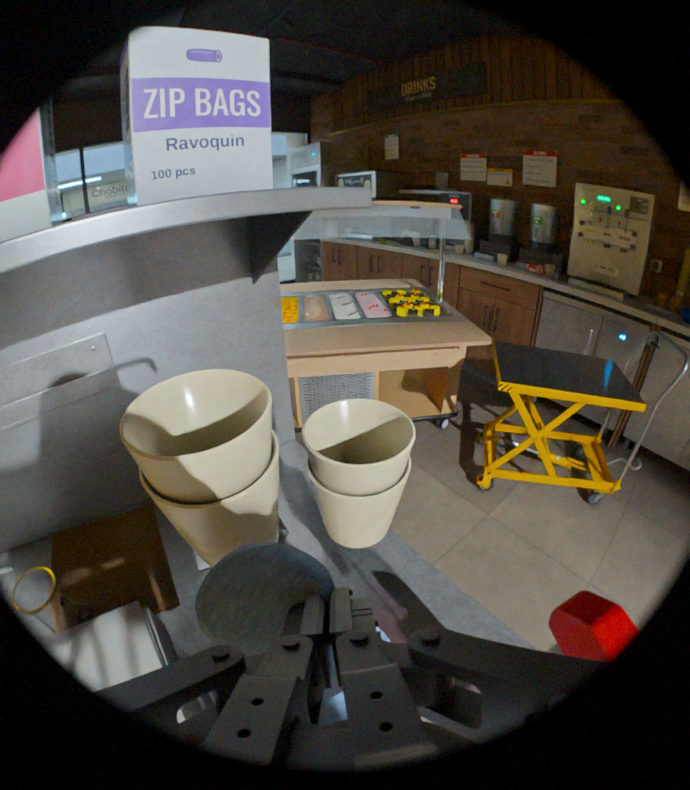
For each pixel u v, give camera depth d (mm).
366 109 3283
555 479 1407
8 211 165
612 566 1051
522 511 1432
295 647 71
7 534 333
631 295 1588
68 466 377
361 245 3136
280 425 584
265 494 158
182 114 215
